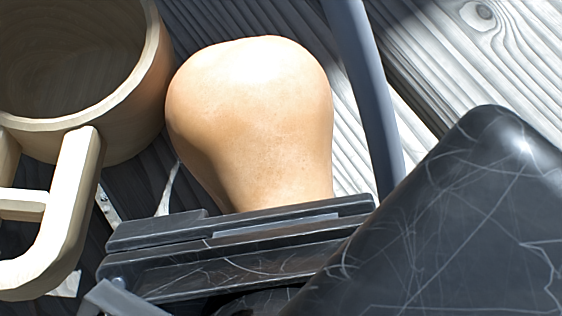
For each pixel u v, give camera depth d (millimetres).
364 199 199
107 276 188
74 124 234
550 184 63
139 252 191
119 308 79
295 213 199
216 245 186
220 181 235
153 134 277
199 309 191
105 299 81
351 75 109
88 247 276
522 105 291
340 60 306
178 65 310
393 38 309
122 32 299
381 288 69
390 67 313
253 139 227
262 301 163
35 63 295
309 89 236
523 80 297
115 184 287
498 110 69
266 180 230
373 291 70
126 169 289
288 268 172
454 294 66
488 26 309
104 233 282
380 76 109
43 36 293
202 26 318
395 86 321
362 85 109
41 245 218
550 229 62
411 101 314
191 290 170
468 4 315
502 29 308
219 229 201
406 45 307
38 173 291
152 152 292
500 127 66
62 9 288
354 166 284
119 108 239
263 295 166
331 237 183
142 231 207
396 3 317
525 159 64
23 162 294
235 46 239
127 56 305
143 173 288
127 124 249
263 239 184
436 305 67
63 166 229
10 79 284
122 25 295
